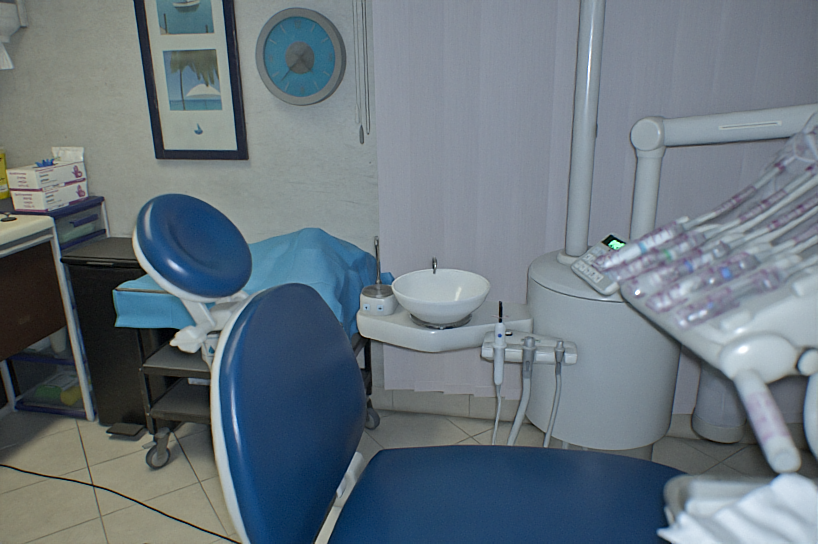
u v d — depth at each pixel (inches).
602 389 57.18
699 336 31.39
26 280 80.87
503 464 51.02
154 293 71.47
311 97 81.61
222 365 37.26
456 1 72.59
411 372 89.89
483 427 90.80
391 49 75.89
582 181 57.32
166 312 72.66
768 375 28.92
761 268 31.31
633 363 56.10
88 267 83.60
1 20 83.21
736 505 26.44
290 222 89.64
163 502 76.03
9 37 86.11
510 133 76.51
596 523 43.48
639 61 70.40
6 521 73.02
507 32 72.81
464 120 76.92
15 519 73.34
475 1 72.53
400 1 74.11
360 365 94.79
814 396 34.06
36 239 81.36
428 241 82.88
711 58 69.32
